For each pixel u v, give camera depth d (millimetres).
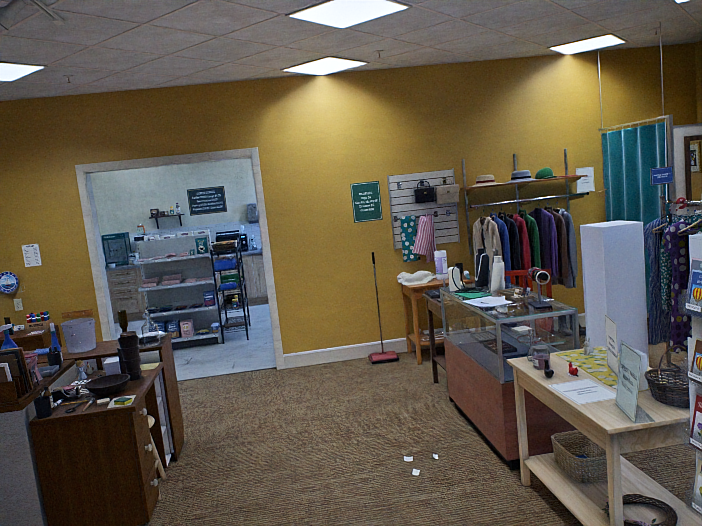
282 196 6086
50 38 3856
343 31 4457
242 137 5969
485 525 3126
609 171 6287
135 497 3355
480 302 4000
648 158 5668
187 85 5845
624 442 2457
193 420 5071
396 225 6254
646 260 5836
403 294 6271
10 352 3295
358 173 6159
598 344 4779
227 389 5798
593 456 3377
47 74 4818
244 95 5925
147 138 5854
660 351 5567
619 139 6135
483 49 5659
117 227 10087
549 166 6414
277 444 4407
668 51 6439
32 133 5714
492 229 5883
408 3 3911
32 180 5762
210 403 5450
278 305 6208
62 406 3428
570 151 6425
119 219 10077
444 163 6263
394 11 4027
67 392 3572
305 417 4873
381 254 6287
